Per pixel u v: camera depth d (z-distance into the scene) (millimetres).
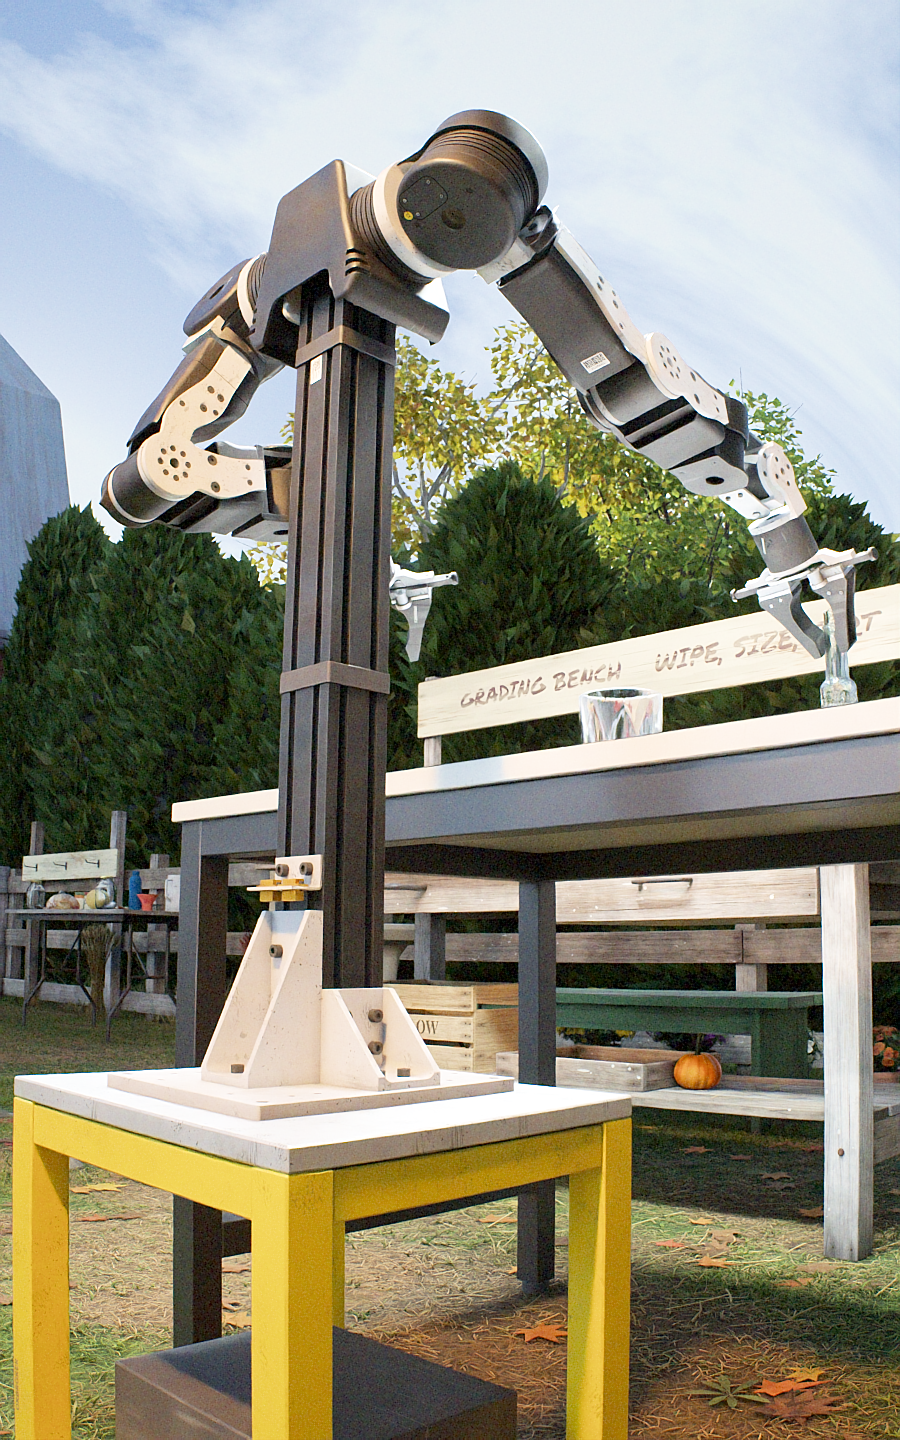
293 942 850
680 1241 2113
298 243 952
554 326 927
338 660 881
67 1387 812
